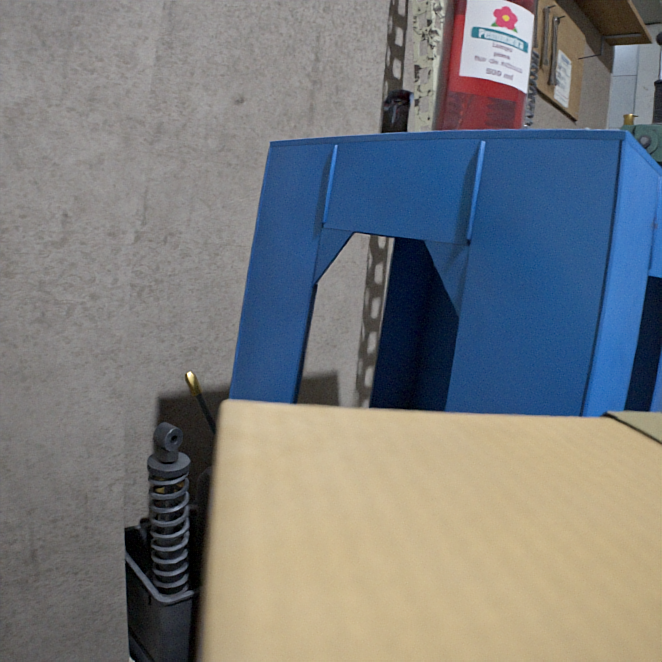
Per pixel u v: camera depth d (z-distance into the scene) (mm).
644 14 2237
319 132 820
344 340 962
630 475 143
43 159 442
